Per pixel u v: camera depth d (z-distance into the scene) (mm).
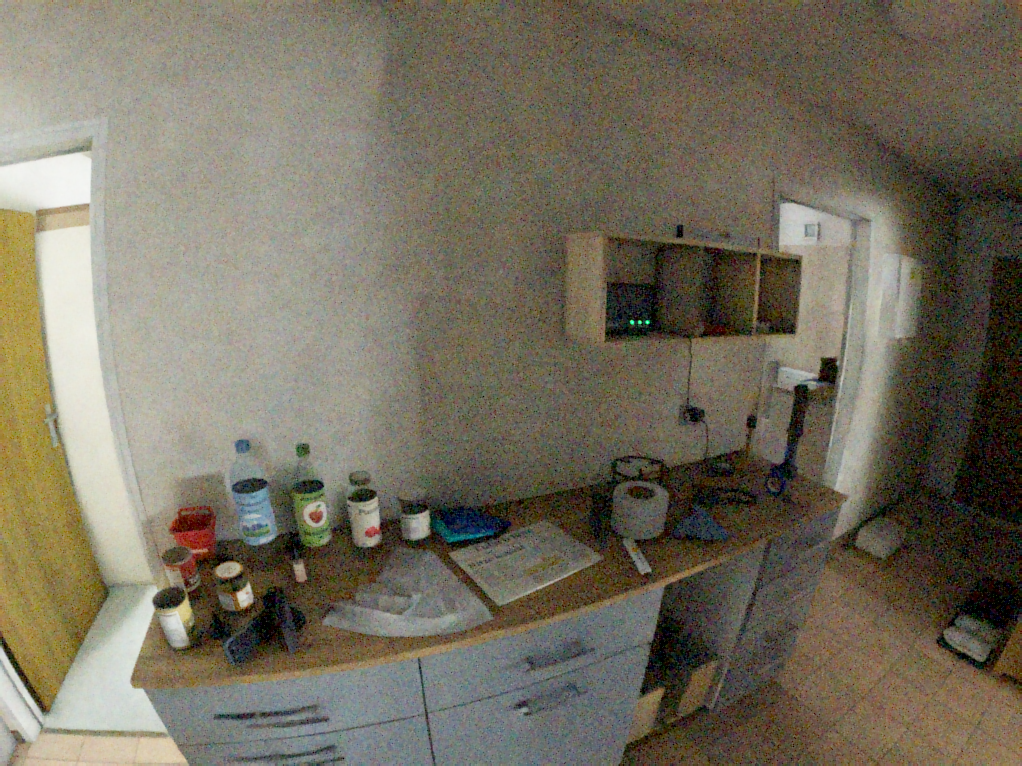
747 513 1290
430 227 1153
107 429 1783
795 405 1473
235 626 794
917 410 2634
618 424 1513
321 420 1148
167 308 943
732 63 1406
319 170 1018
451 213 1165
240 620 815
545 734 1019
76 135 747
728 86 1418
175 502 1031
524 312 1302
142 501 989
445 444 1294
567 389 1408
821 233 3794
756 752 1218
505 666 903
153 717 1215
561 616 912
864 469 2392
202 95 862
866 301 2018
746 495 1405
